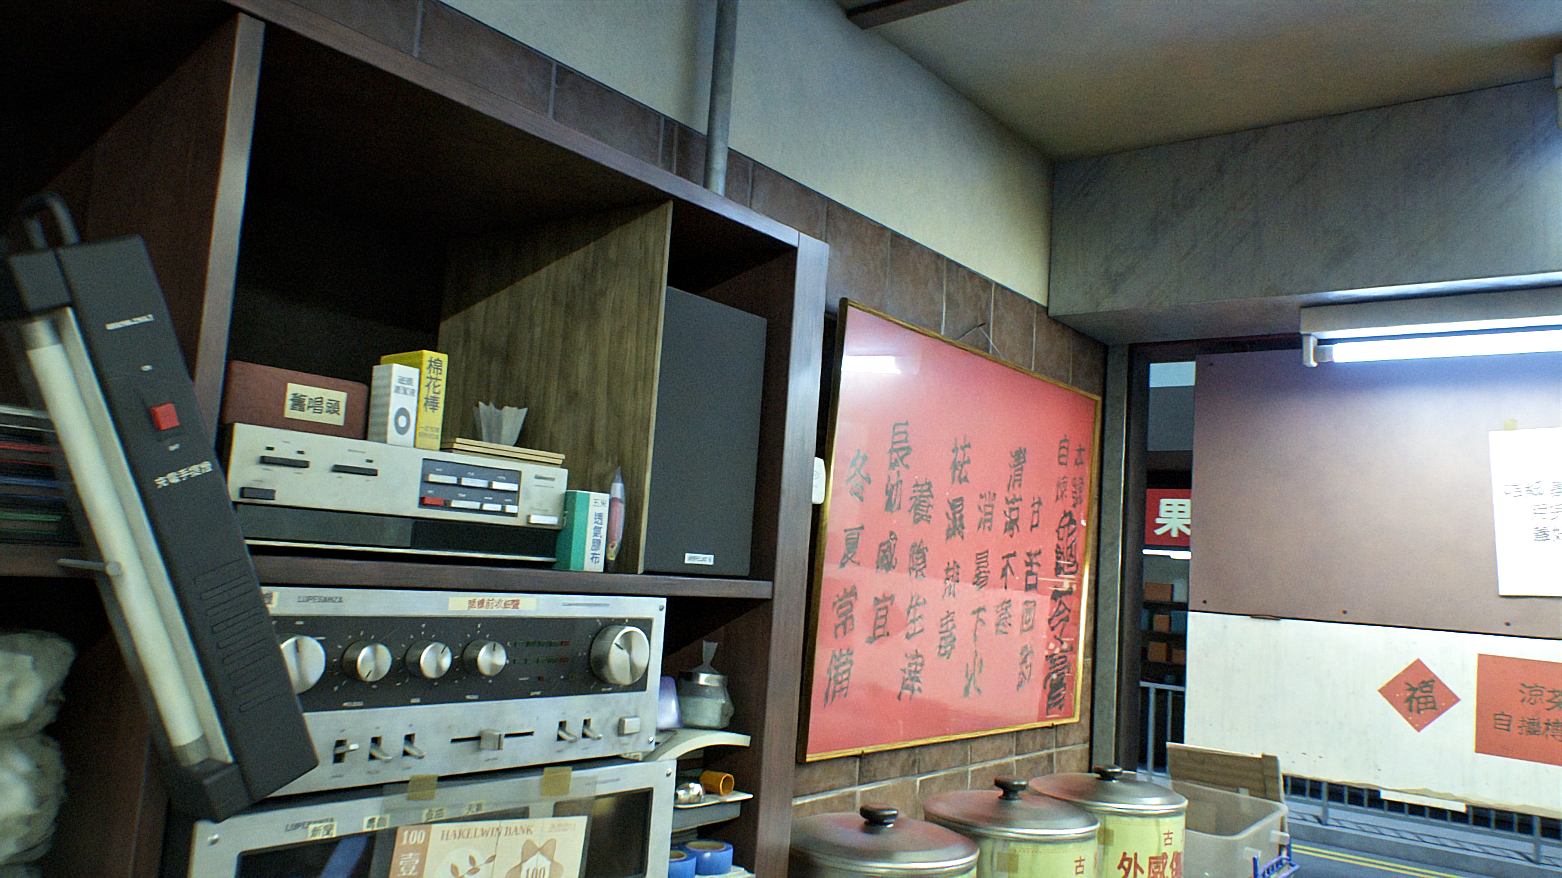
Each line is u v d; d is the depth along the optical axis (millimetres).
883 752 1612
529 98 1131
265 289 1046
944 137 1769
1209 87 1728
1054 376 2067
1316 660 1990
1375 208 1739
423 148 897
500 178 956
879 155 1624
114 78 782
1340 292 1761
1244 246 1849
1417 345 1760
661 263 975
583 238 1040
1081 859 1263
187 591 584
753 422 1079
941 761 1736
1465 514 1888
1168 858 1434
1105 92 1768
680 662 1126
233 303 1023
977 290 1845
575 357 1026
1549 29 1499
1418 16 1485
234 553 603
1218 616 2097
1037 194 2022
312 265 1082
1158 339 2170
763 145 1419
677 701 1000
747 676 1074
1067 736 2089
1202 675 2101
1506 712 1816
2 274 536
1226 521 2114
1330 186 1782
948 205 1776
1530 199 1620
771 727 1061
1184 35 1573
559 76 1162
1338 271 1759
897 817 1150
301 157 939
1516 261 1620
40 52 766
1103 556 2199
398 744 738
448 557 996
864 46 1598
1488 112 1665
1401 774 1892
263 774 613
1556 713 1778
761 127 1416
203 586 590
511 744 808
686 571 1005
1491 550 1860
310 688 692
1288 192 1819
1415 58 1598
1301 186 1808
